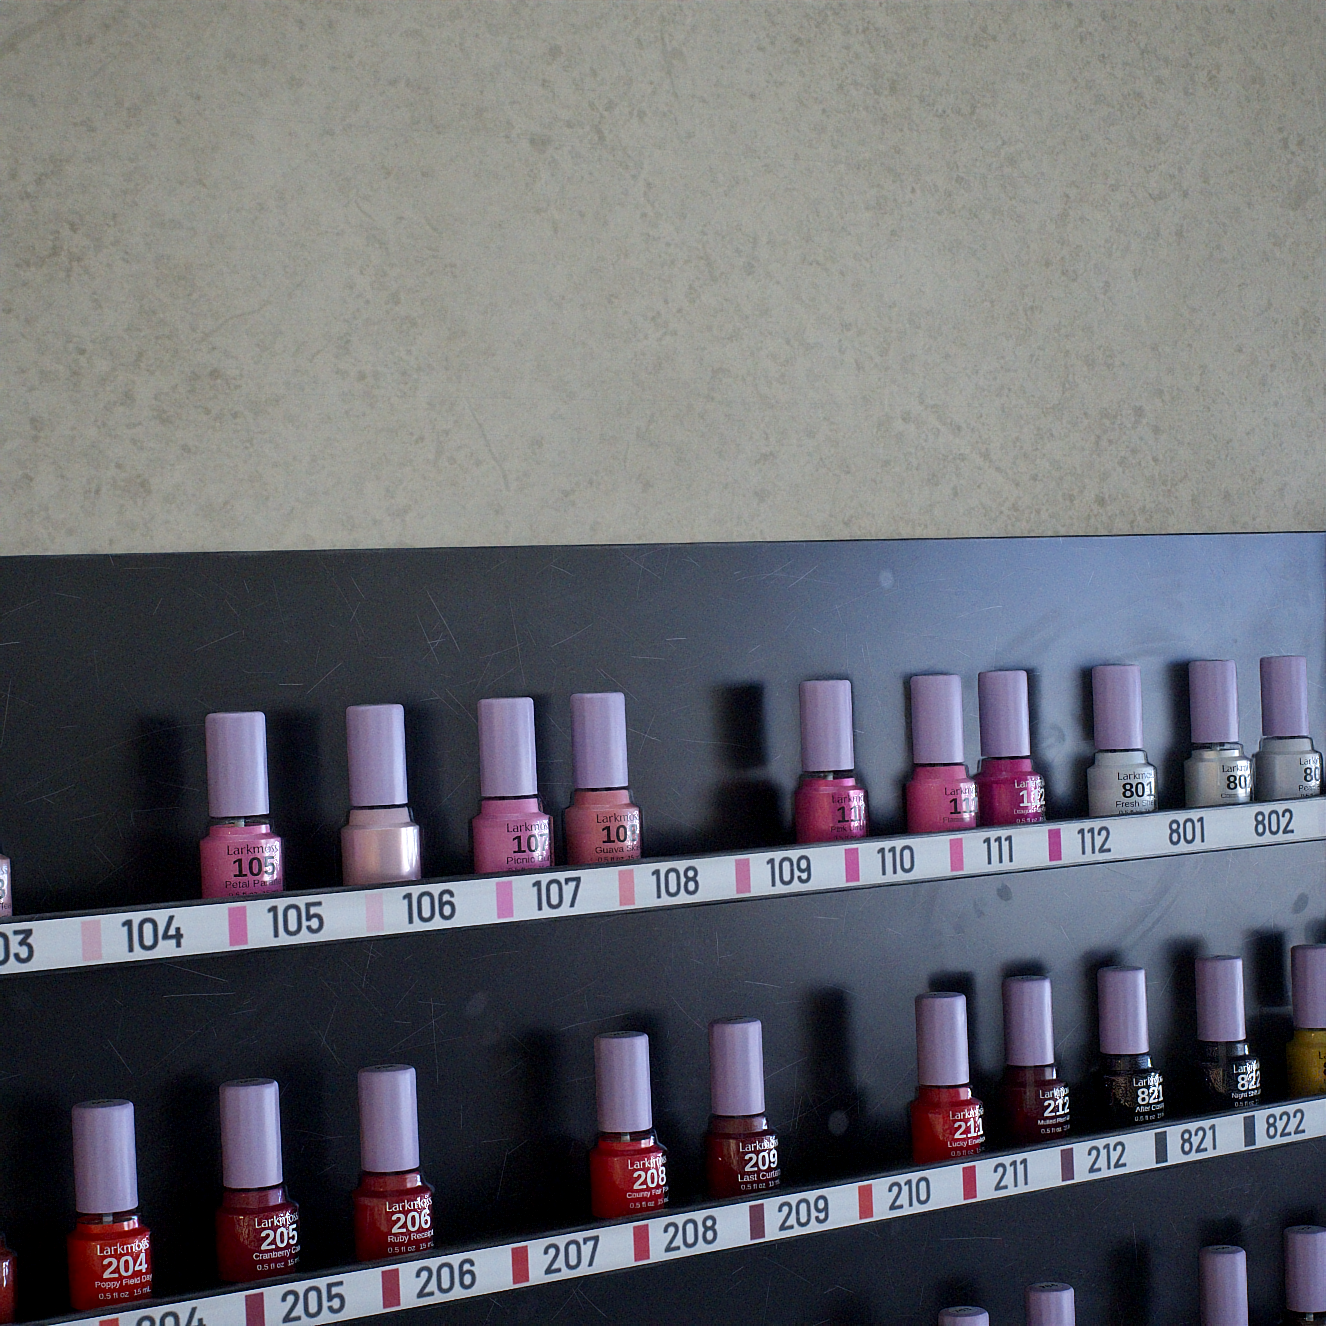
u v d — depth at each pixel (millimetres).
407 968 1074
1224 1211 1309
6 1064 985
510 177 1111
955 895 1223
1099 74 1284
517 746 1048
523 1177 1101
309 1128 1050
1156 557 1291
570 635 1116
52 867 996
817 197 1194
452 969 1085
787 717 1174
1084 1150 1170
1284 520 1346
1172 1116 1278
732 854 1074
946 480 1231
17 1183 987
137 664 1015
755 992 1163
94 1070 1003
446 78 1095
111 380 1017
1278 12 1349
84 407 1011
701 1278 1146
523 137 1114
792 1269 1172
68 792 999
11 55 997
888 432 1213
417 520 1085
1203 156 1320
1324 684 1351
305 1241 1048
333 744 1058
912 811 1167
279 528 1053
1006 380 1251
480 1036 1091
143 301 1024
